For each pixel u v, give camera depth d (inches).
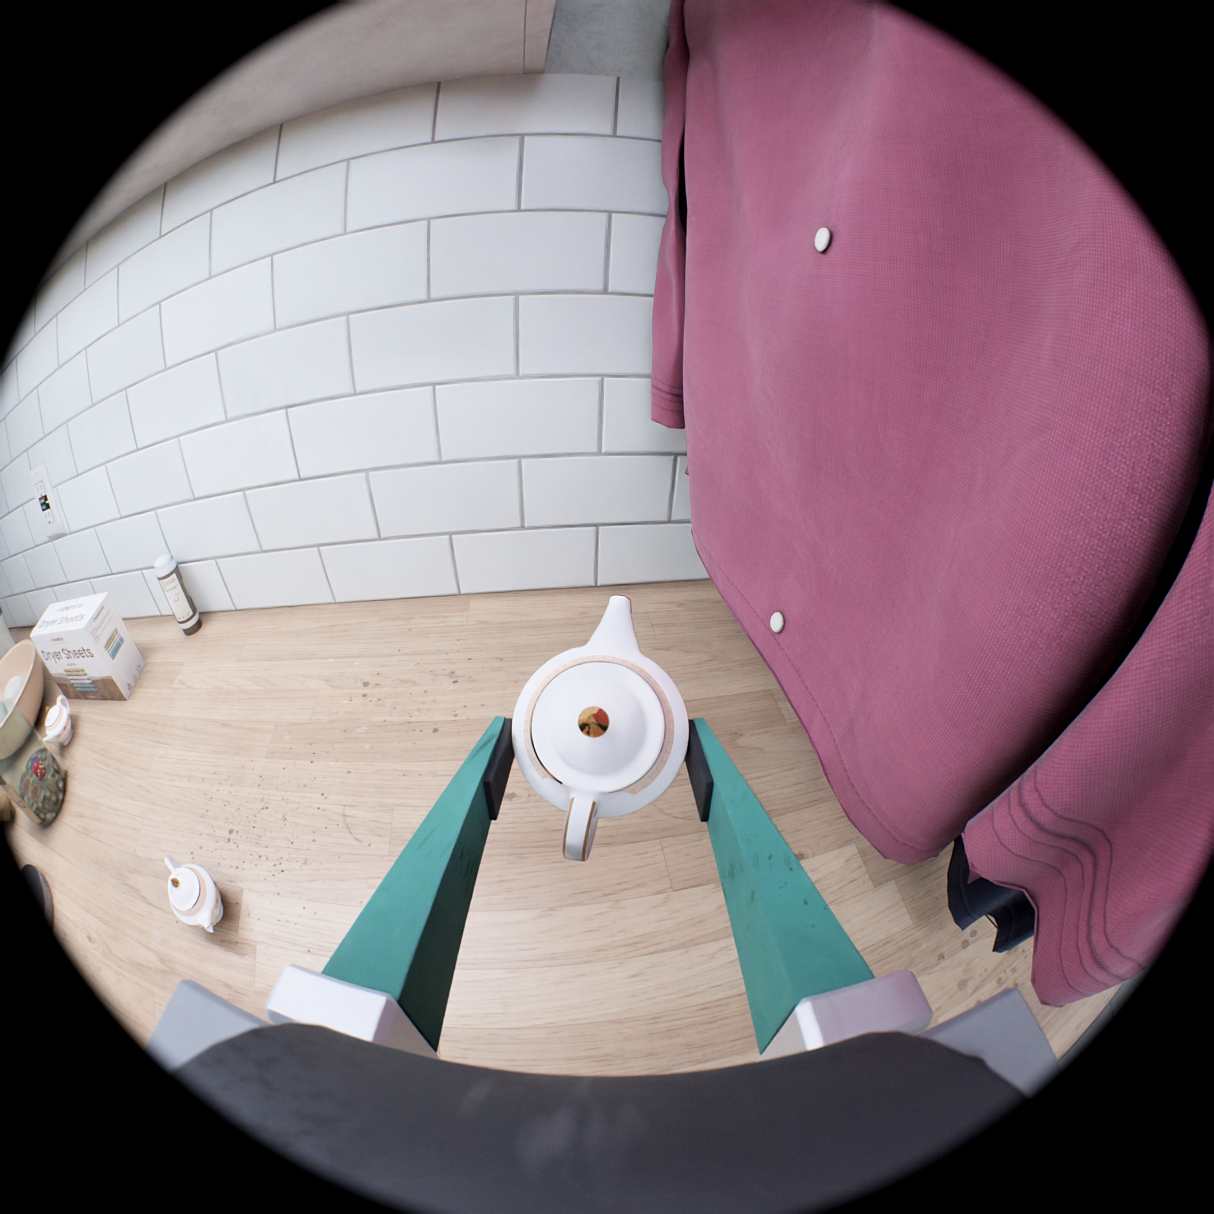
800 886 2.79
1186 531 2.00
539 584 21.11
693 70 6.95
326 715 14.79
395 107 8.39
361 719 14.87
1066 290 2.28
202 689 14.69
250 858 9.89
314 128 7.89
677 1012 8.24
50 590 14.23
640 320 15.13
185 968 6.05
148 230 7.28
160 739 12.24
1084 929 2.05
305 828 11.22
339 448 15.81
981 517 4.32
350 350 13.76
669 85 8.50
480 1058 6.89
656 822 12.74
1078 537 2.75
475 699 16.10
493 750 4.77
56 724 9.30
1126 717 2.20
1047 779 3.07
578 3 6.43
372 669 16.80
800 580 9.21
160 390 11.90
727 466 10.94
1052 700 3.37
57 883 4.92
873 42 2.41
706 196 8.95
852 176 4.34
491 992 8.43
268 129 7.06
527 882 11.04
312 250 11.10
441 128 9.47
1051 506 3.03
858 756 6.71
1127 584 2.38
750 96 5.78
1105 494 2.38
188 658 15.90
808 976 2.00
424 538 18.79
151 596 17.05
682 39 6.91
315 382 14.08
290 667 16.40
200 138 4.84
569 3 6.39
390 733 14.56
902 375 5.42
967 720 4.34
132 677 13.83
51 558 13.29
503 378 15.64
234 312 11.42
